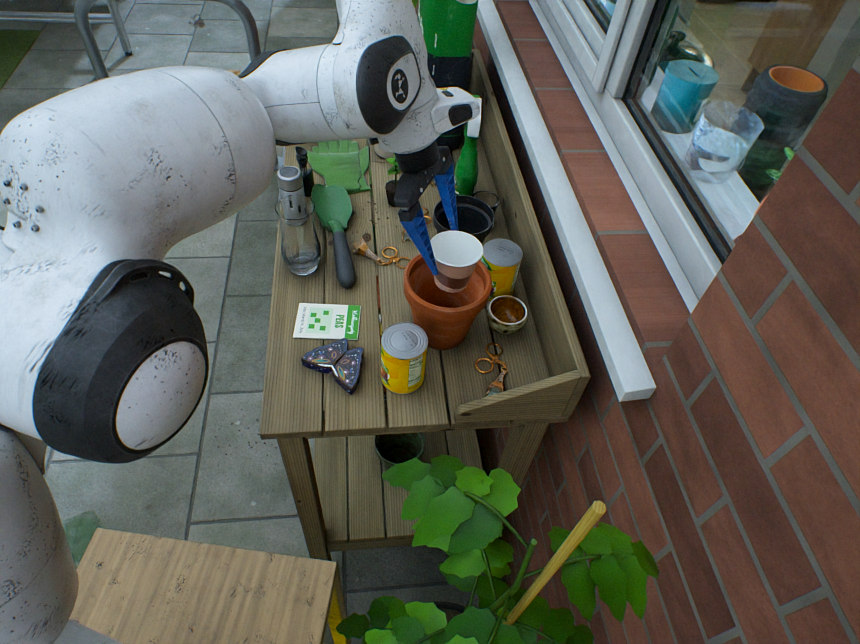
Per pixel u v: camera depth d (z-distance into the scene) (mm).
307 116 589
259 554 870
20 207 320
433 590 1591
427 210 1283
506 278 1071
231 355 2052
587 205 948
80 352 291
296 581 849
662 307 810
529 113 1162
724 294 597
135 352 302
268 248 2410
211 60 3391
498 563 677
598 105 1128
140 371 304
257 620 813
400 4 594
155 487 1727
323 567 864
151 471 1758
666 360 716
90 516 1661
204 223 393
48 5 3714
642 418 783
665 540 735
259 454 1816
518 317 1071
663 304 814
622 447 847
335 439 1578
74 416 291
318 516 1247
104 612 807
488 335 1069
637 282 839
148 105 341
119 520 1658
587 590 559
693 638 679
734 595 600
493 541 704
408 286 942
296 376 985
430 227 1253
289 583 847
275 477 1770
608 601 557
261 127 409
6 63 3228
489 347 1051
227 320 2153
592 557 557
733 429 591
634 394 751
